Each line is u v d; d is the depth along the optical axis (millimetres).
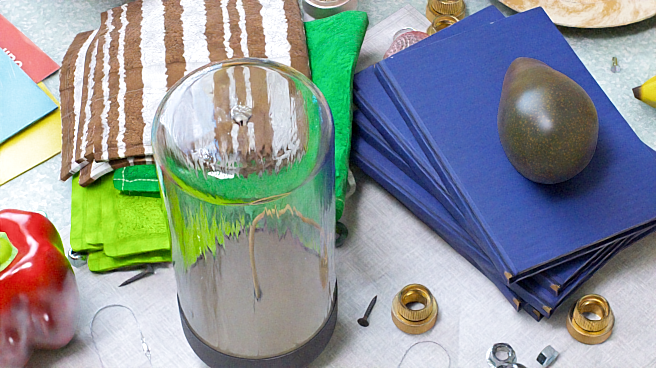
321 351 858
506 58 940
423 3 1063
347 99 919
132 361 875
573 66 936
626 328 888
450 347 880
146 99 922
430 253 923
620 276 911
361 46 952
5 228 822
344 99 919
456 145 896
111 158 900
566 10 1038
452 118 909
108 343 883
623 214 862
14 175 964
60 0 1068
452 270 915
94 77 959
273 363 832
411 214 942
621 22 1026
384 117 925
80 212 925
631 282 909
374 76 946
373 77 945
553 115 823
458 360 874
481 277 912
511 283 843
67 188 959
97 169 912
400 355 877
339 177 895
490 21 976
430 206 907
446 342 882
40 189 959
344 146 906
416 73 933
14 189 959
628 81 1015
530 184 876
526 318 893
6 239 819
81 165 928
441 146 895
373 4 1063
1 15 1053
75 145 945
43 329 835
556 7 1040
